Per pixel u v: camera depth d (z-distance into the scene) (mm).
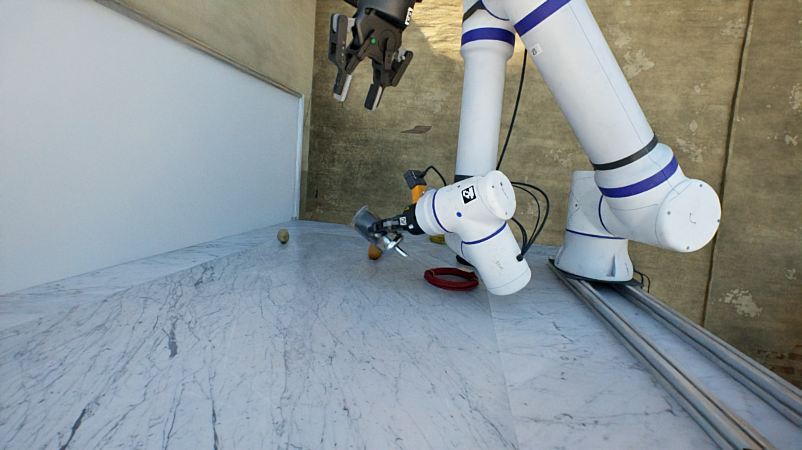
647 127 699
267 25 1397
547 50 671
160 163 926
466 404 418
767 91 1781
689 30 1747
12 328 513
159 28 866
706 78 1747
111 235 812
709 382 508
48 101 668
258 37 1346
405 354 522
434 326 625
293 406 392
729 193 1834
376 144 2052
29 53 633
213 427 353
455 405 415
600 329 668
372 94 520
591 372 512
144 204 889
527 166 1915
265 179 1423
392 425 374
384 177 2056
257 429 355
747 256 1844
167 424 353
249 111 1281
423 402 416
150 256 920
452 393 437
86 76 730
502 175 655
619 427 399
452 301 755
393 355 517
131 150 842
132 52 823
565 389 465
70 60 698
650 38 1773
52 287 674
